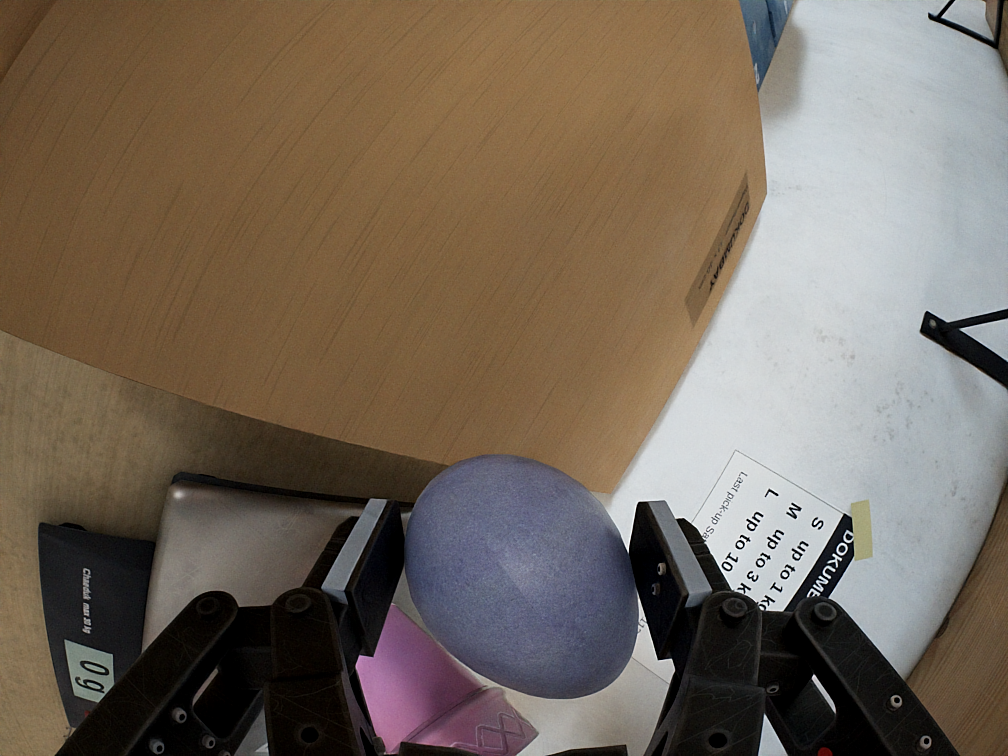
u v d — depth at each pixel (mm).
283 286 89
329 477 212
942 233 246
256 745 200
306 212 85
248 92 61
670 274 237
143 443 129
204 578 131
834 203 324
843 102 329
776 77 387
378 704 168
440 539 91
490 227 126
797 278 334
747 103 224
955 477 207
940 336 235
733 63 188
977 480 191
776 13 329
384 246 104
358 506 185
